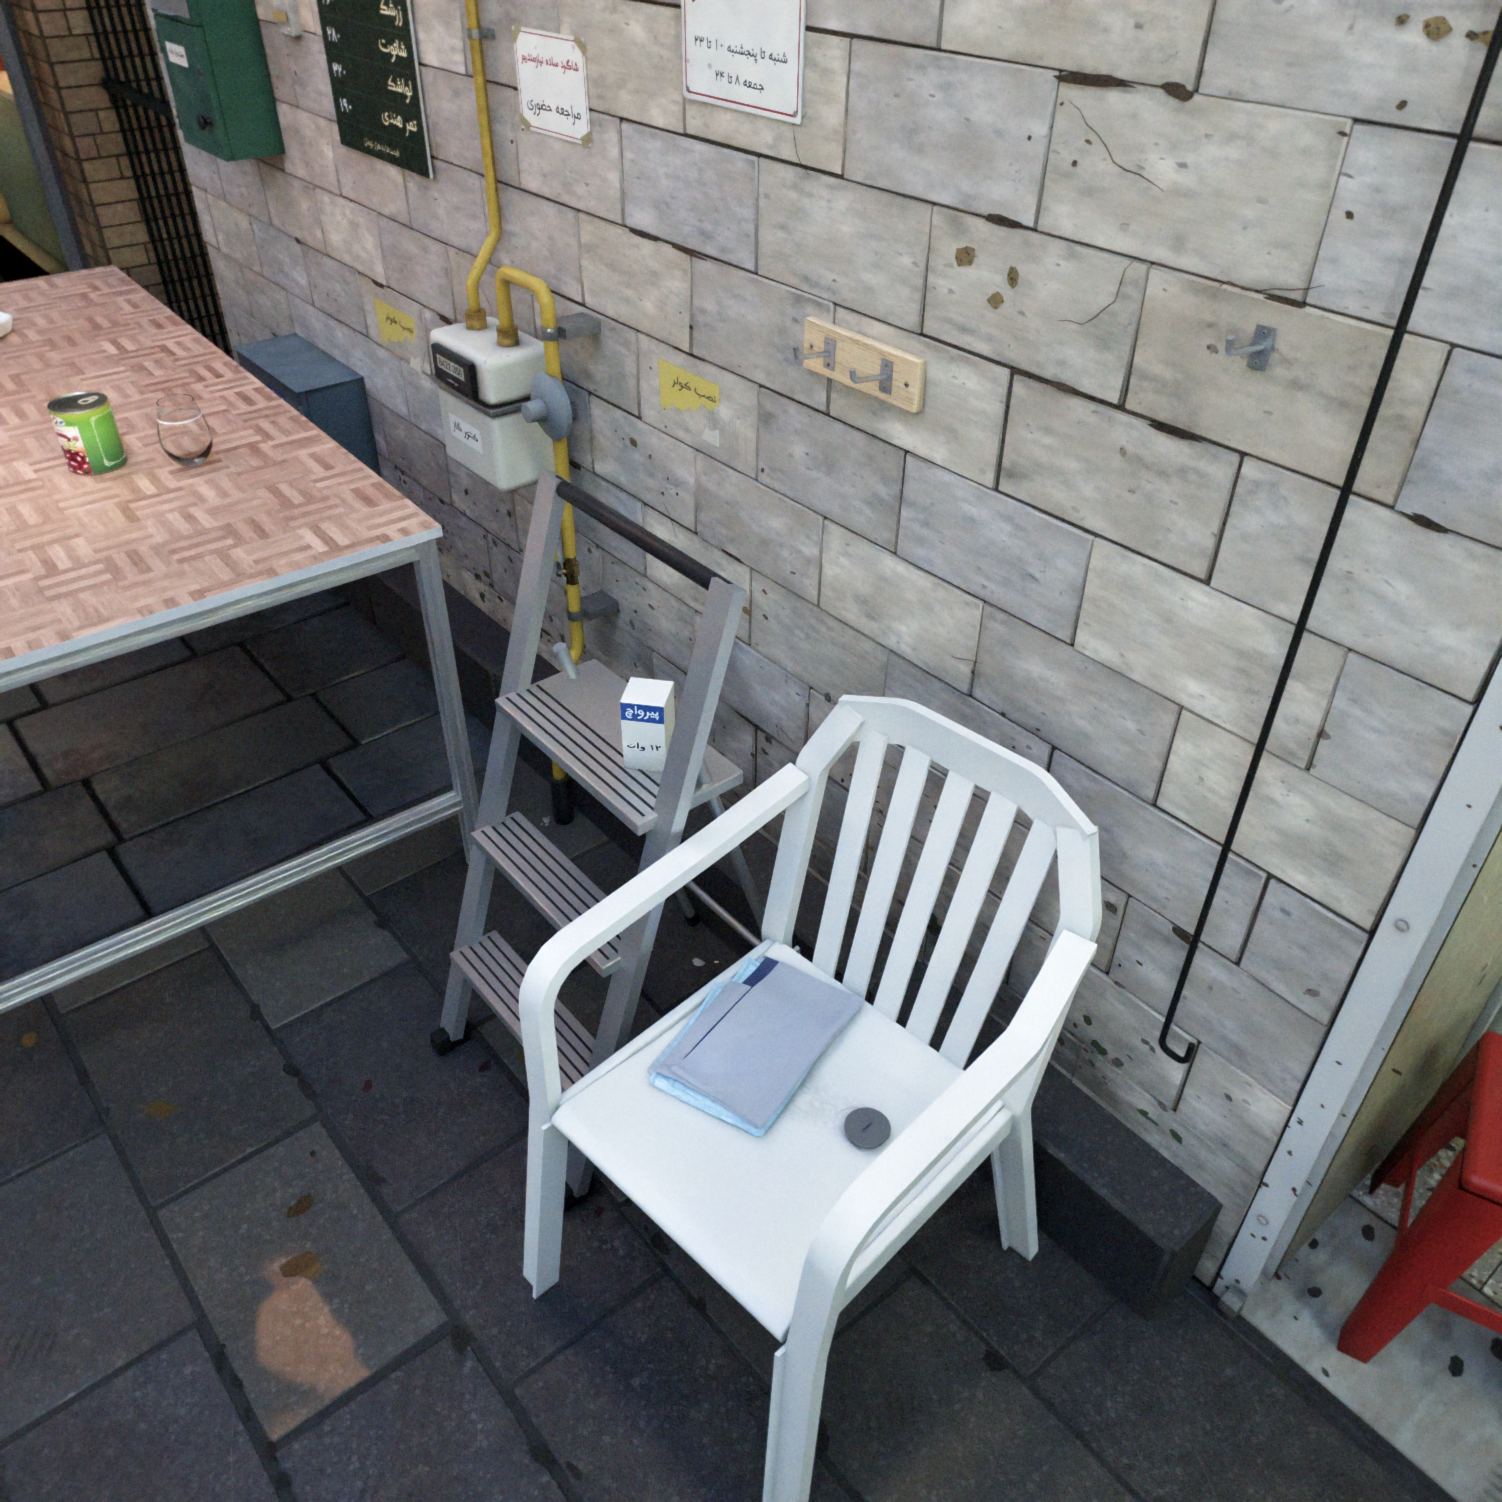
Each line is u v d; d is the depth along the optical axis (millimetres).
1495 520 1106
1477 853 1332
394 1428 1677
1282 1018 1530
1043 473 1492
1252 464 1271
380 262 2708
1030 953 1868
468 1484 1622
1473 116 966
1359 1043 1452
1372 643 1245
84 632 1796
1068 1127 1843
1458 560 1146
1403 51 1022
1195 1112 1717
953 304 1498
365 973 2335
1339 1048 1478
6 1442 1661
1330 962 1436
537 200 2122
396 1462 1643
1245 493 1290
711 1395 1715
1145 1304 1784
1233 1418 1696
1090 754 1610
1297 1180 1617
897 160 1479
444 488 2913
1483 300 1048
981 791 1812
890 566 1773
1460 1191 1544
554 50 1919
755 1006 1705
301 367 3079
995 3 1297
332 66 2499
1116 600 1476
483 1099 2108
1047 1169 1840
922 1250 1892
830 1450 1659
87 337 2804
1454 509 1130
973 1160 1542
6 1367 1738
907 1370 1746
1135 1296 1795
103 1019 2241
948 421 1579
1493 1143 1565
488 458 2287
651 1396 1714
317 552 1996
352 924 2438
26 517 2087
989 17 1309
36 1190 1962
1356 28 1042
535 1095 1596
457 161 2283
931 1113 1306
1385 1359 1764
